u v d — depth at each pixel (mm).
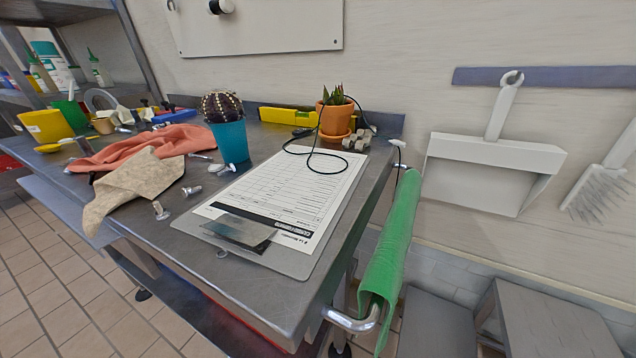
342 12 555
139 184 359
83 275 1234
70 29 1301
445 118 565
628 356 620
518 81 432
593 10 377
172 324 987
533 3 405
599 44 391
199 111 901
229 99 408
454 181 598
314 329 238
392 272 269
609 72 396
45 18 1223
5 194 2059
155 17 905
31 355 900
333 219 298
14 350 918
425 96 563
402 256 305
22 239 1511
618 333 604
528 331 550
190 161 489
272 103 777
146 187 361
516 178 525
